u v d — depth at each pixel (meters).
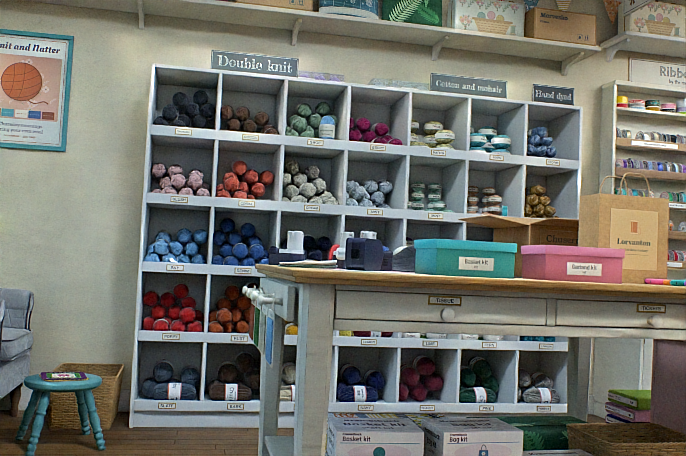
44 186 3.629
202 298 3.761
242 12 3.669
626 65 4.330
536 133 3.931
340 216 3.598
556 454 1.916
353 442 1.703
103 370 3.629
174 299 3.605
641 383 3.782
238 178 3.822
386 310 1.616
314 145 3.549
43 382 2.869
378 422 1.811
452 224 3.850
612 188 4.130
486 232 4.096
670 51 4.298
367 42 4.003
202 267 3.418
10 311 3.404
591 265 1.790
